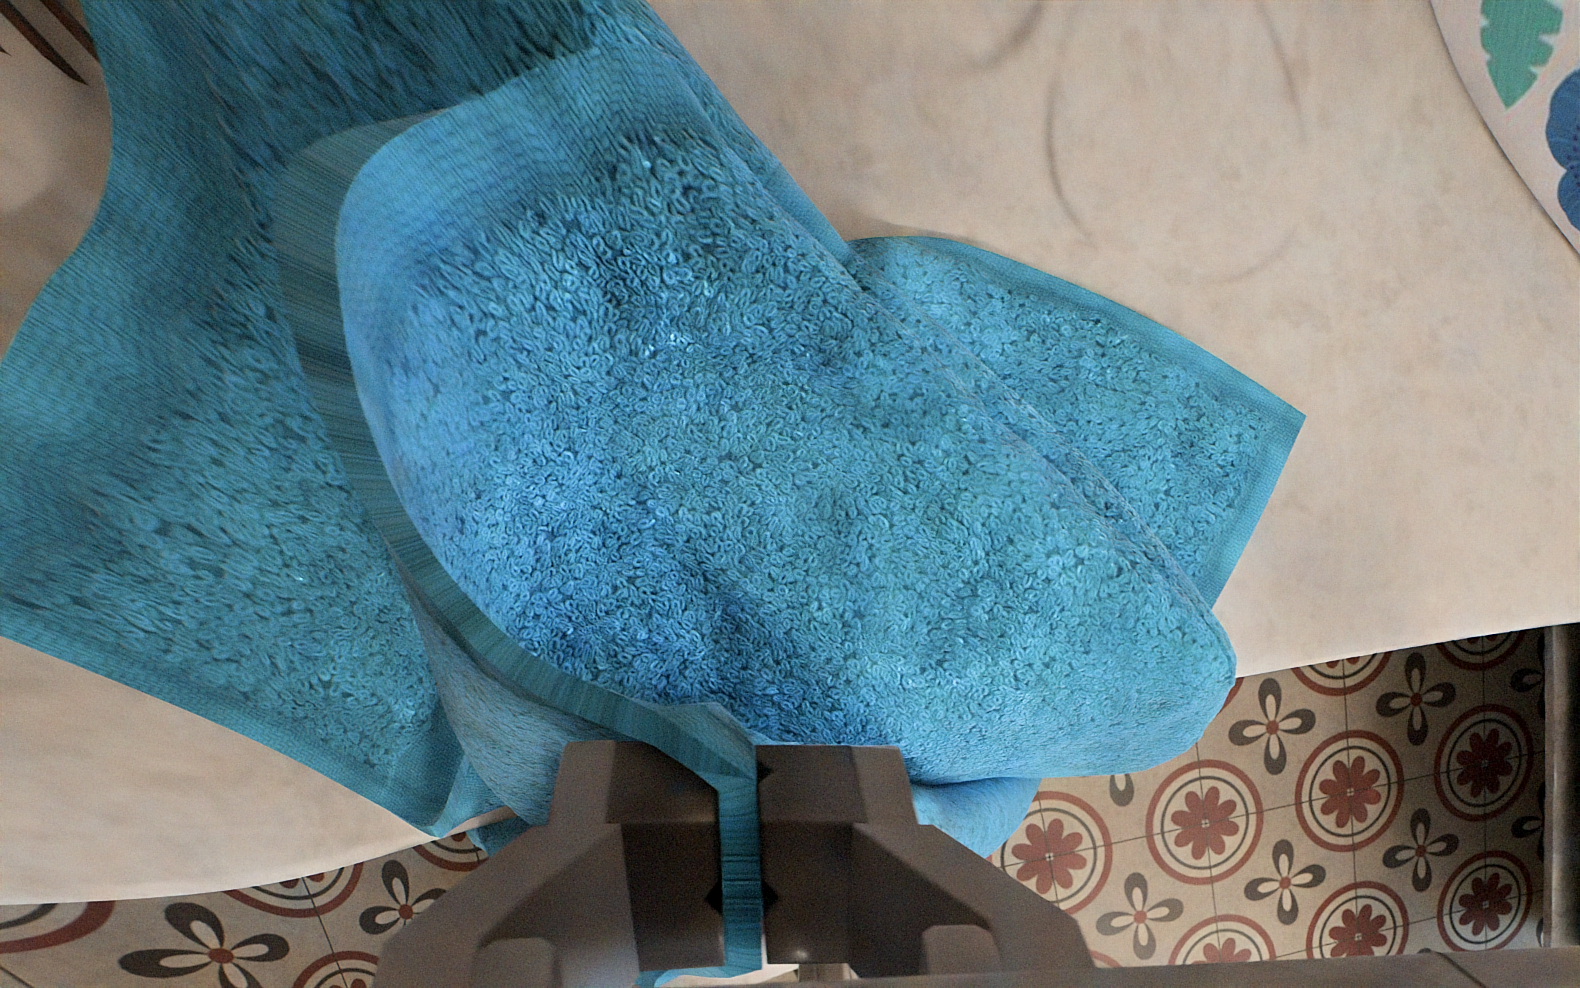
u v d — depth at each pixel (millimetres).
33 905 906
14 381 163
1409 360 230
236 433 167
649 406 157
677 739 94
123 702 177
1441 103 211
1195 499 223
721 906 99
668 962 99
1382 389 231
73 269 162
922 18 179
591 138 136
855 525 177
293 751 182
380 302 124
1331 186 209
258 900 938
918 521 177
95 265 162
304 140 156
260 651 176
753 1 172
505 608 157
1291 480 232
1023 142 189
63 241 164
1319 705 1240
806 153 178
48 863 183
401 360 125
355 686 182
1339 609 246
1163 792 1215
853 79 178
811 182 180
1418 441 238
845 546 179
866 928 100
